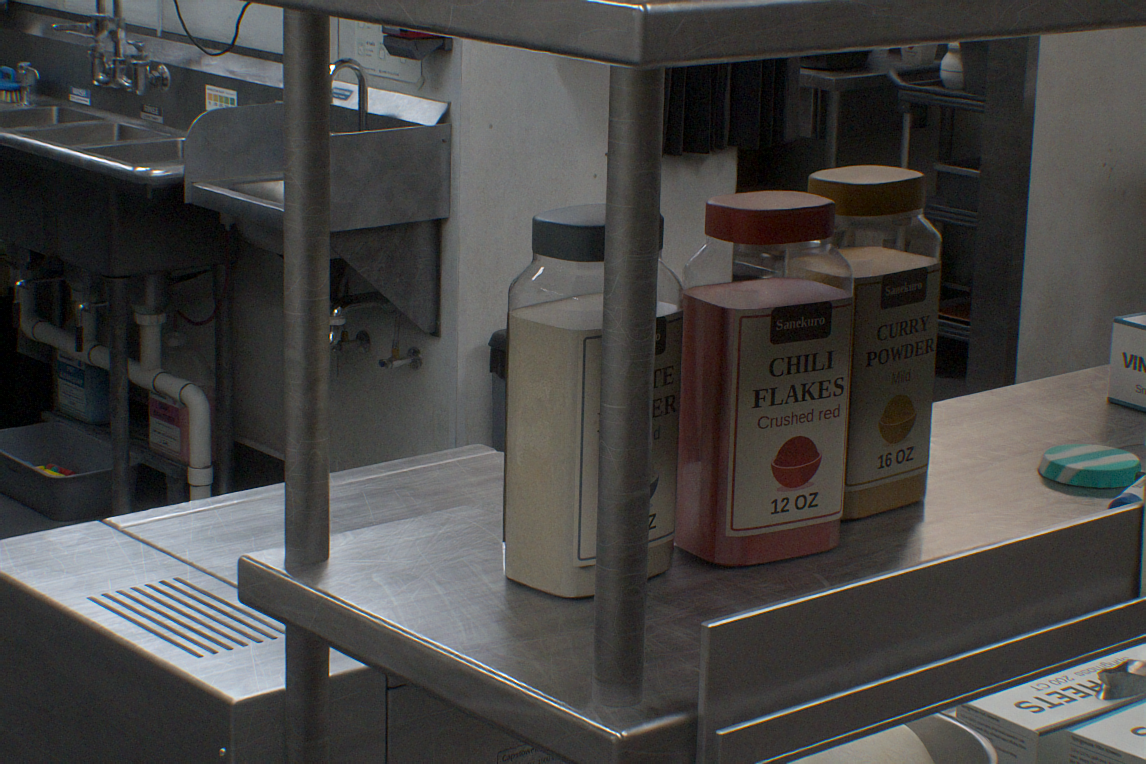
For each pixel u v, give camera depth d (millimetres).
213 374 5973
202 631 1754
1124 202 6723
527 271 5414
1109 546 1388
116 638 1741
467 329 5340
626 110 1138
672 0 1107
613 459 1179
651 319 1166
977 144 7803
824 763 2142
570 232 1318
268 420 5945
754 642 1216
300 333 1371
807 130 7522
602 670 1207
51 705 1829
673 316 1361
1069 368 6719
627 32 1101
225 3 5828
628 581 1193
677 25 1107
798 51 1160
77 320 5701
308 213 1355
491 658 1269
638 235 1151
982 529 1497
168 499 5978
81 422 6317
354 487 2094
